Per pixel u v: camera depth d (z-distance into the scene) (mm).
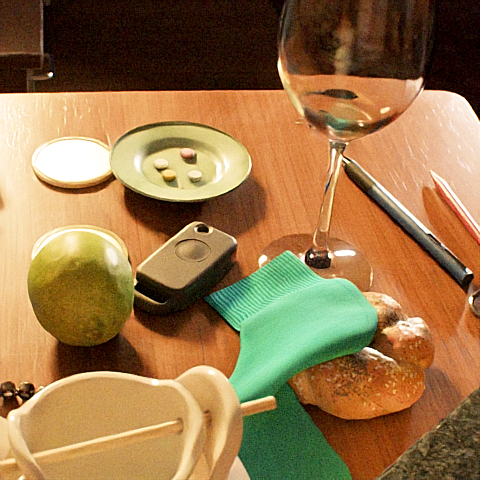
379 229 657
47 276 522
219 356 555
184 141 703
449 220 671
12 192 656
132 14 2498
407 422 528
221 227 645
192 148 701
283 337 530
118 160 673
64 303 517
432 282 619
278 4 2596
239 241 635
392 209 663
